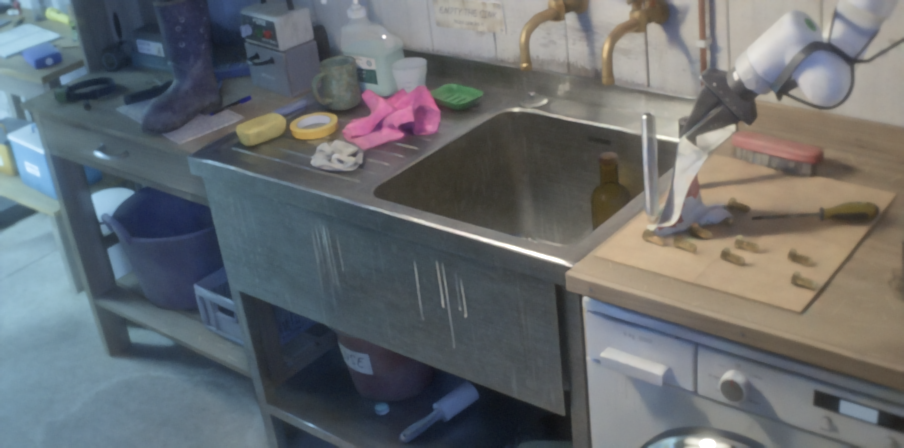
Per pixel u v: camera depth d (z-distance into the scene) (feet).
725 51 7.312
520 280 6.546
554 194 8.387
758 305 5.564
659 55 7.676
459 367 7.280
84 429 10.379
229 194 8.182
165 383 10.927
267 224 8.022
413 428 8.647
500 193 8.477
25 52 11.058
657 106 7.799
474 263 6.745
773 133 7.256
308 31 9.156
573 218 8.357
